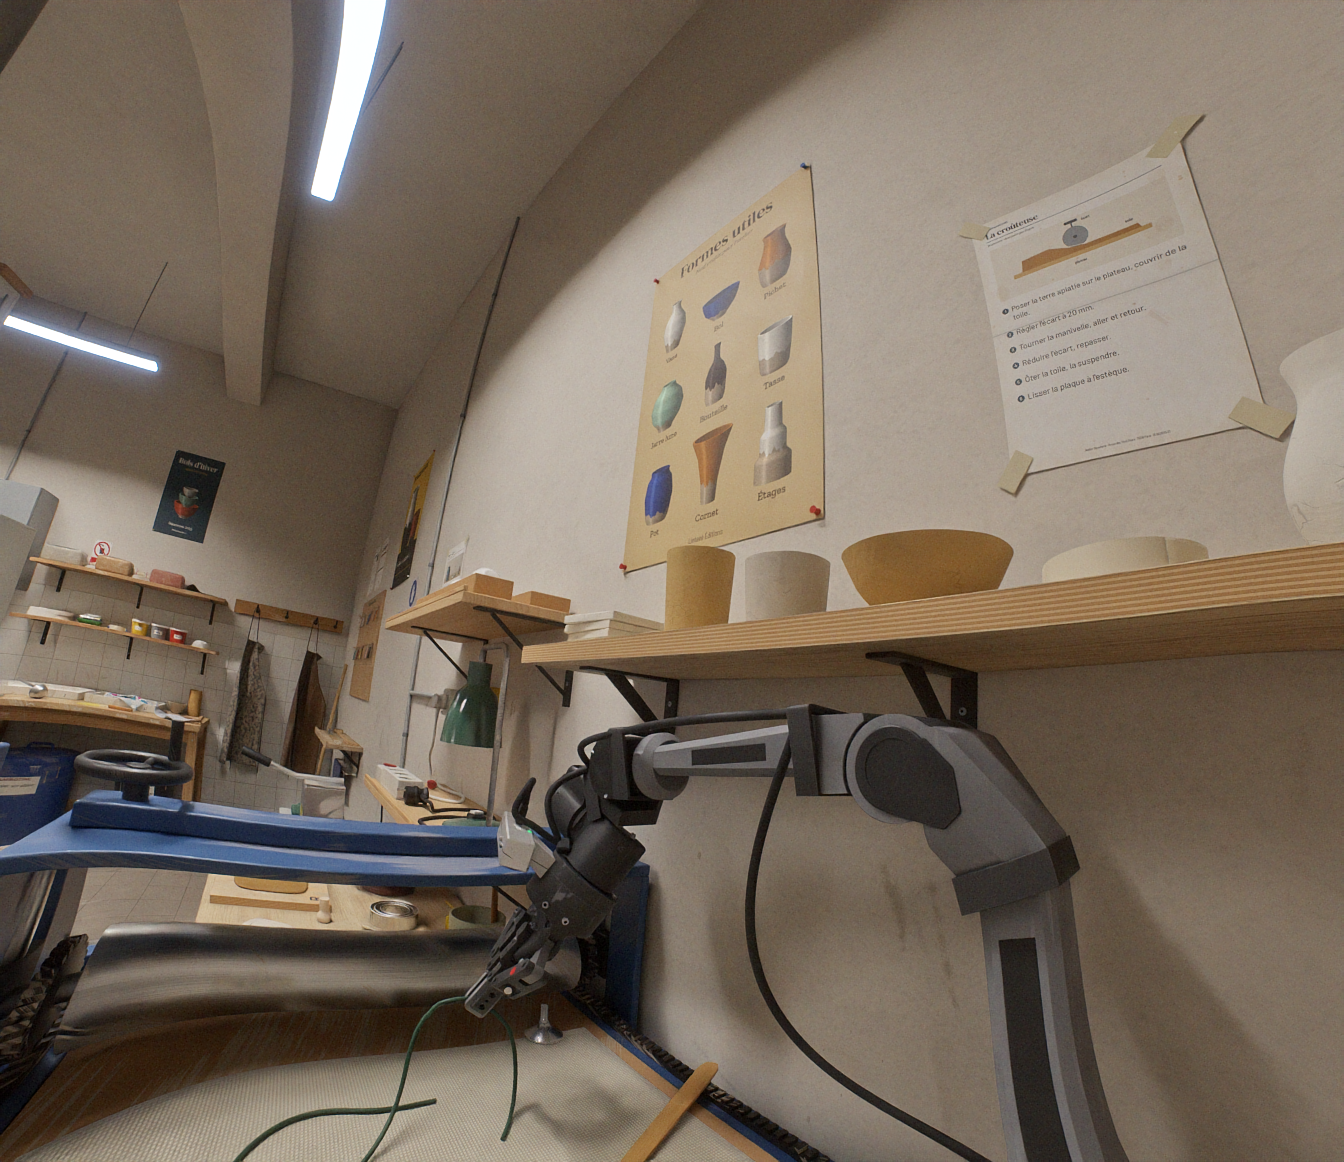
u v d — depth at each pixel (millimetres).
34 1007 350
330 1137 341
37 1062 376
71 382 2720
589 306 1334
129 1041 397
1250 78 325
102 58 1522
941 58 574
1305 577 165
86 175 1912
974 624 287
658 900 699
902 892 452
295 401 3749
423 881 534
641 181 1287
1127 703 345
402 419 3866
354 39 985
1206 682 301
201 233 2244
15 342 2571
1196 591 198
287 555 3638
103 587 2784
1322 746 245
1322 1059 227
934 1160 346
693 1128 426
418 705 1814
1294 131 302
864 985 452
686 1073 518
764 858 583
